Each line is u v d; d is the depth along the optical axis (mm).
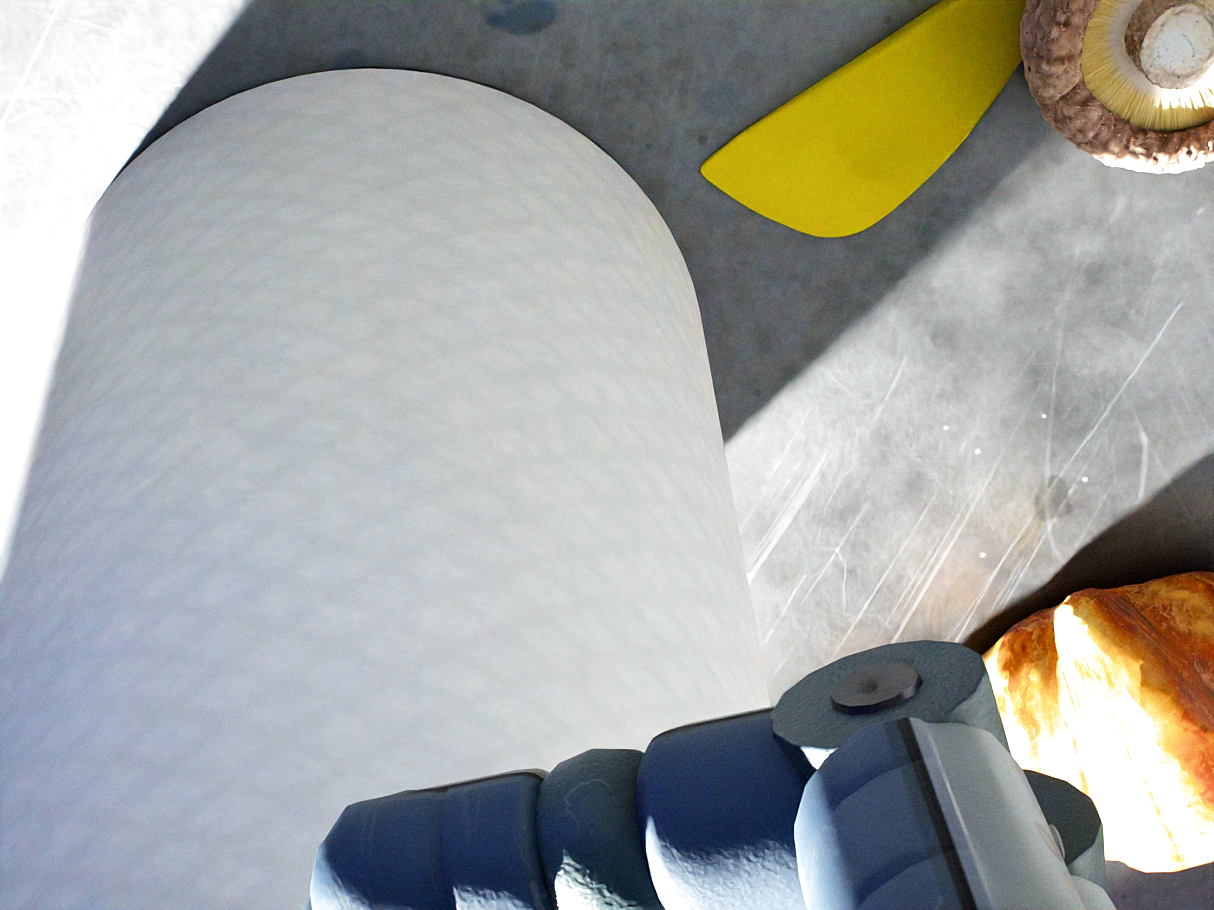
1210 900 585
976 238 495
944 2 468
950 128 480
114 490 364
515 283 410
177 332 397
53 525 369
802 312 501
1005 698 524
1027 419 516
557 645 329
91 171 477
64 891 289
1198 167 490
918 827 142
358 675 313
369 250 408
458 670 317
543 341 398
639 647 341
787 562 531
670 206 487
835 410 513
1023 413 516
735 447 516
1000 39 470
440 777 298
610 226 452
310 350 381
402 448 358
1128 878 580
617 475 377
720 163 483
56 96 469
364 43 467
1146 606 520
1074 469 523
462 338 388
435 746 303
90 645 332
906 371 509
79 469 378
